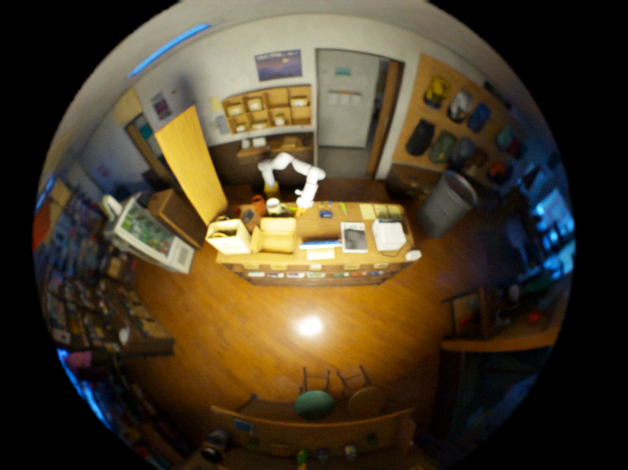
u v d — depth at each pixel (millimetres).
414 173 1993
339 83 1808
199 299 1765
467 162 1440
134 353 803
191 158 629
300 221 1188
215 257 2040
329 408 737
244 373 1342
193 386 1185
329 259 1039
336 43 736
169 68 650
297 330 1581
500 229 1927
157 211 1291
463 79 556
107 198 674
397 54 692
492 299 808
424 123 1272
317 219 1188
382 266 1186
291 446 409
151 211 1309
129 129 1135
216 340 1523
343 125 2589
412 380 1137
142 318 1300
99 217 1581
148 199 1383
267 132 1818
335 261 1030
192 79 926
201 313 1678
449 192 1365
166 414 812
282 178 2237
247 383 1281
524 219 1840
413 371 1195
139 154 1635
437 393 935
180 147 517
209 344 1494
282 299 1751
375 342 1447
